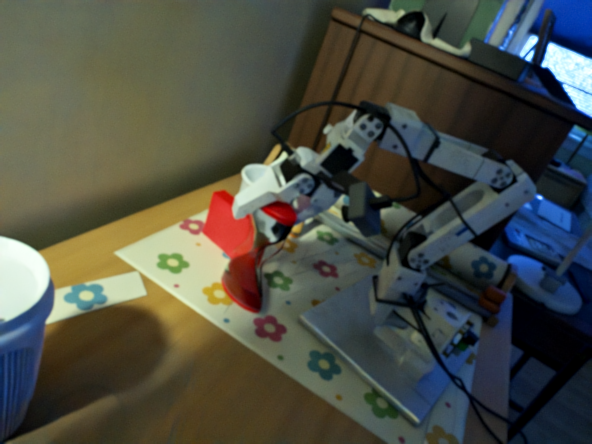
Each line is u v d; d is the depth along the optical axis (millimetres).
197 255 549
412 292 465
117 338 402
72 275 448
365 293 588
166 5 491
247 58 693
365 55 794
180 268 516
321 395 429
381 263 695
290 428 385
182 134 647
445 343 465
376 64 791
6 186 429
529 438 1539
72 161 488
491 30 999
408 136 381
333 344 481
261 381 418
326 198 436
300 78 906
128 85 504
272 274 570
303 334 494
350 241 721
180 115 619
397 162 833
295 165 409
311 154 412
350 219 356
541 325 829
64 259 463
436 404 472
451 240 431
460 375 527
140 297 455
